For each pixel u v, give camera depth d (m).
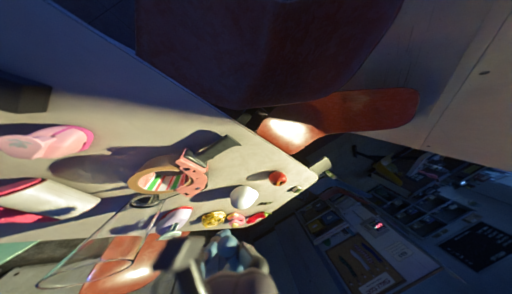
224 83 0.424
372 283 1.725
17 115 0.140
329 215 2.410
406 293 2.889
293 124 0.664
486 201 3.327
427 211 3.713
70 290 0.852
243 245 0.130
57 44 0.122
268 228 3.012
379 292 1.645
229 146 0.233
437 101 0.338
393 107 0.365
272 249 2.697
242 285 0.077
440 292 2.705
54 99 0.142
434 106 0.352
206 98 0.418
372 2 0.170
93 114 0.162
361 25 0.183
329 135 1.507
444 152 0.437
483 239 2.917
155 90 0.169
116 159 0.206
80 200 0.203
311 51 0.257
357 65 0.188
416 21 0.259
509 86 0.238
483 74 0.248
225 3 0.310
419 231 3.496
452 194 3.732
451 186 3.872
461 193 3.658
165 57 0.323
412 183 2.376
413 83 0.346
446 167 2.308
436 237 3.106
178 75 0.355
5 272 0.791
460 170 2.182
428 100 0.352
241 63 0.409
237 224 0.446
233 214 0.457
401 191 2.554
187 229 0.427
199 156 0.217
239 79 0.433
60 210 0.186
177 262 0.063
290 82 0.295
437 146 0.439
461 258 2.871
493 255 2.716
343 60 0.201
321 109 0.579
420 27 0.261
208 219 0.397
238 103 0.450
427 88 0.332
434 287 2.780
